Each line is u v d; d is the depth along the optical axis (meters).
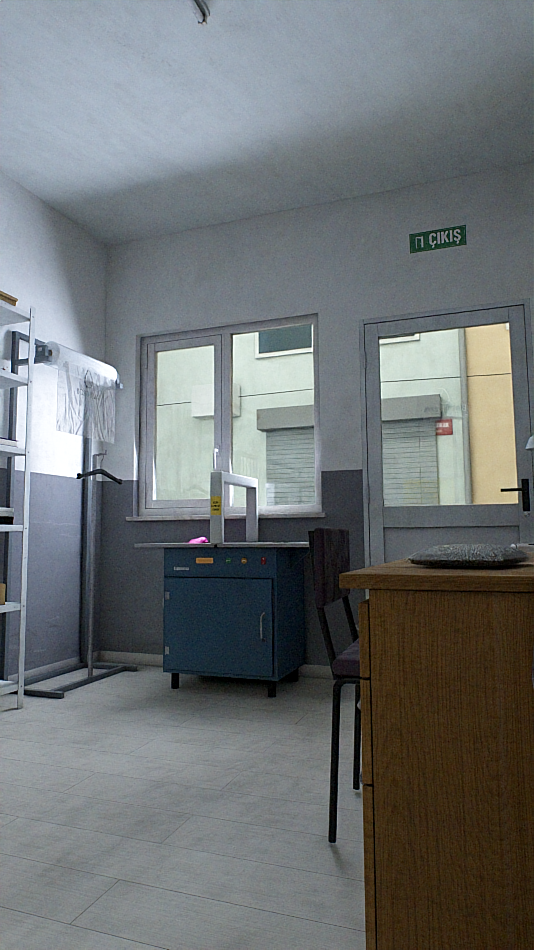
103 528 4.290
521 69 2.817
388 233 3.782
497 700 1.002
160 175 3.632
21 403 3.637
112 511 4.278
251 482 3.770
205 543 3.433
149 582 4.124
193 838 1.717
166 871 1.547
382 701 1.065
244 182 3.712
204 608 3.355
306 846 1.668
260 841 1.697
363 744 1.072
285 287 3.986
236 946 1.260
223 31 2.593
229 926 1.325
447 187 3.682
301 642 3.576
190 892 1.454
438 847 1.012
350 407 3.760
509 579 1.004
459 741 1.016
